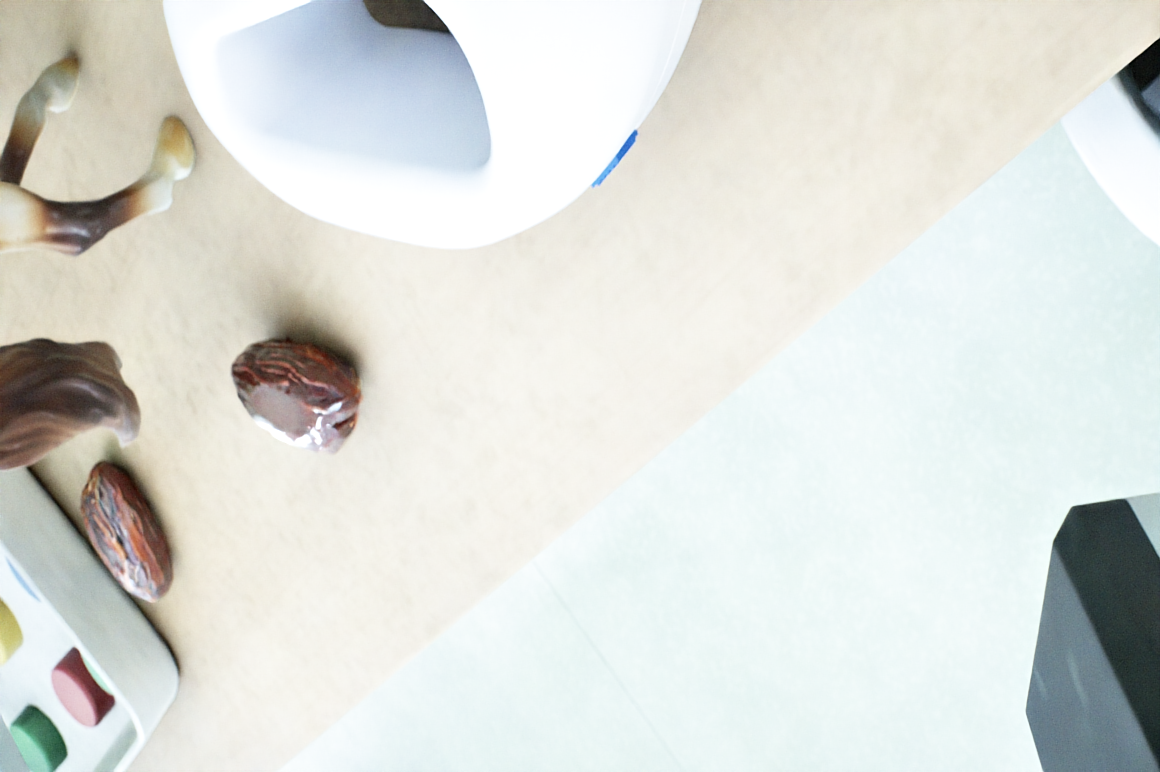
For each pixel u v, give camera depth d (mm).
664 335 307
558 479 350
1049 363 1153
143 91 368
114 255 413
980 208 1120
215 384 416
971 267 1151
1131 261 1071
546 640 1728
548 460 349
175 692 520
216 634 493
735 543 1461
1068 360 1142
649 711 1681
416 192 245
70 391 344
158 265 403
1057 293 1119
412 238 258
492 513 371
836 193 265
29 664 593
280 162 262
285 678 480
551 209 243
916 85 245
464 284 335
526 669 1782
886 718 1461
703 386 308
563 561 1635
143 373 436
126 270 413
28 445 332
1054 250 1102
